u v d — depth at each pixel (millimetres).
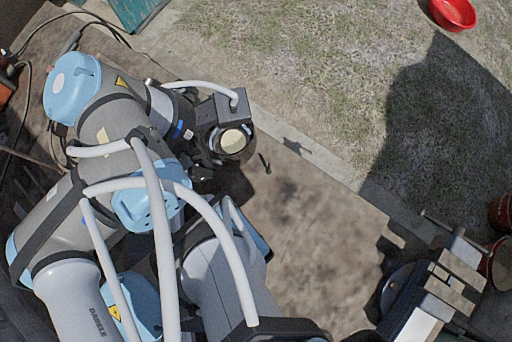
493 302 1156
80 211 189
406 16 1634
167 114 315
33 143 579
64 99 198
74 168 202
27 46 641
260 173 564
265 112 1489
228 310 199
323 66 1545
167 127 322
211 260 267
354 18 1618
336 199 554
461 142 1449
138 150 168
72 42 611
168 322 105
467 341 866
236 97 323
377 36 1593
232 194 556
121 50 623
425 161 1439
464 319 1254
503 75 1566
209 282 242
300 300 516
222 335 180
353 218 546
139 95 268
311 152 1448
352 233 541
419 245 533
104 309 180
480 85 1541
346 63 1551
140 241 502
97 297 183
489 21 1667
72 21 651
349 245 536
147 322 284
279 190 557
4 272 535
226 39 1581
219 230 163
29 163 569
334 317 508
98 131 201
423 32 1601
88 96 207
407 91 1520
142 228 212
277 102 1502
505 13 1704
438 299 394
